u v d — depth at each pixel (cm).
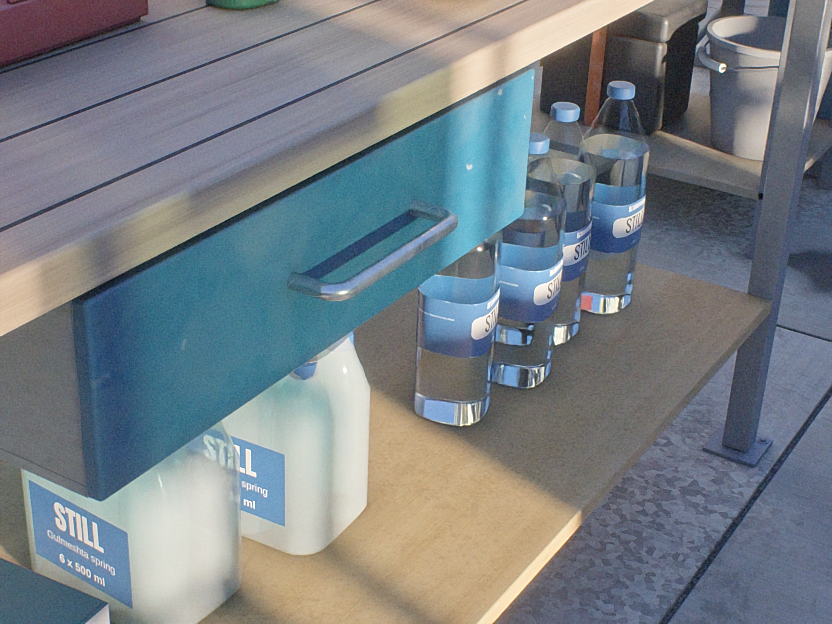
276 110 85.5
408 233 96.1
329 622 131.1
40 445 76.3
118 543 123.7
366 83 90.7
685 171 270.3
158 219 72.5
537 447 159.2
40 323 72.3
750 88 268.9
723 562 184.4
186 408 79.3
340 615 132.1
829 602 177.9
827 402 222.1
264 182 79.7
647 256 268.3
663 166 272.2
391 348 178.4
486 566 139.5
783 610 176.1
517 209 110.5
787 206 188.6
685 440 210.5
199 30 99.8
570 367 175.8
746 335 188.1
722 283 259.0
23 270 65.1
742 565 183.9
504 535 144.2
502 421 163.8
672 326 186.7
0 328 64.8
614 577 180.7
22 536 140.9
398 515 146.6
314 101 87.2
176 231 74.0
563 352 179.2
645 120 284.4
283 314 85.3
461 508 148.1
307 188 83.8
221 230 77.8
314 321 88.7
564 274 175.3
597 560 183.7
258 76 91.2
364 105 87.1
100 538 125.2
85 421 73.0
